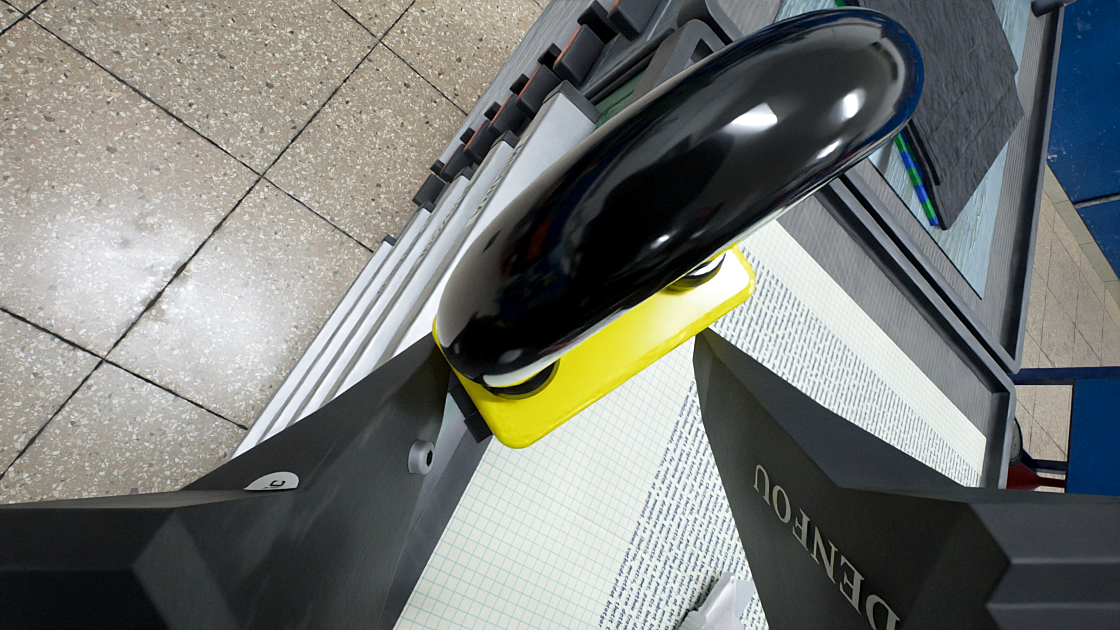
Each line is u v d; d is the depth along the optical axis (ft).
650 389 0.972
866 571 0.220
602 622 0.864
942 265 1.603
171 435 3.068
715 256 0.287
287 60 3.634
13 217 2.835
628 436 0.934
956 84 1.669
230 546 0.192
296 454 0.258
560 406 0.328
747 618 1.027
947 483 0.238
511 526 0.804
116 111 3.117
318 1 3.788
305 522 0.235
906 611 0.199
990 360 1.597
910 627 0.197
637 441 0.943
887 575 0.208
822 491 0.247
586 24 1.725
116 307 3.010
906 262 1.413
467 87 4.313
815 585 0.259
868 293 1.379
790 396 0.308
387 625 0.661
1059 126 9.522
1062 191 10.495
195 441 3.122
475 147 2.232
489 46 4.465
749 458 0.320
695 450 1.010
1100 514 0.165
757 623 1.038
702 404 0.392
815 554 0.255
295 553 0.230
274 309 3.414
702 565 0.985
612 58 1.564
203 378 3.178
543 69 1.888
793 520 0.275
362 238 3.748
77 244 2.956
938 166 1.538
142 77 3.201
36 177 2.901
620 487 0.913
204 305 3.224
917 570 0.192
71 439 2.848
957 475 1.499
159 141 3.207
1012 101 1.958
